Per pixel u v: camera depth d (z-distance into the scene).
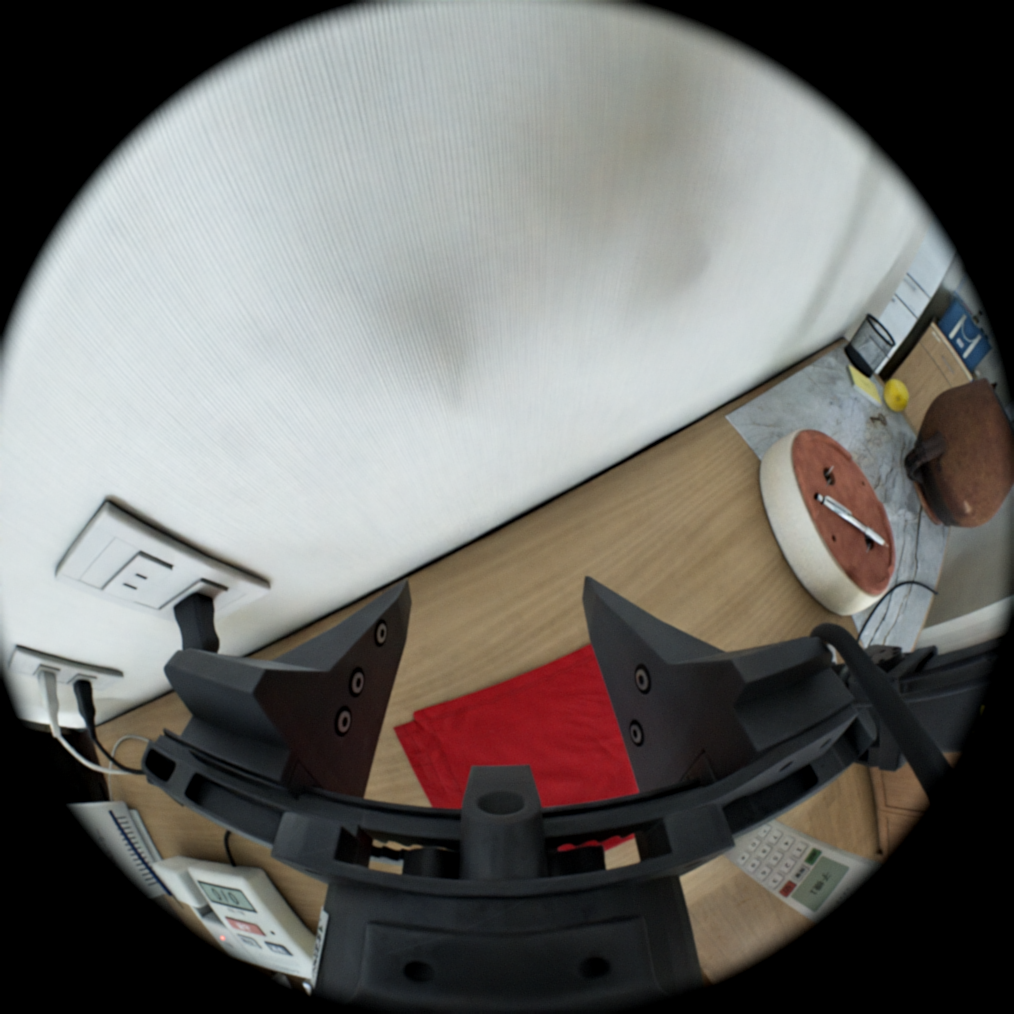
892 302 0.785
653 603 0.268
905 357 1.036
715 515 0.293
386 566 0.263
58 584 0.071
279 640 0.274
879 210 0.103
